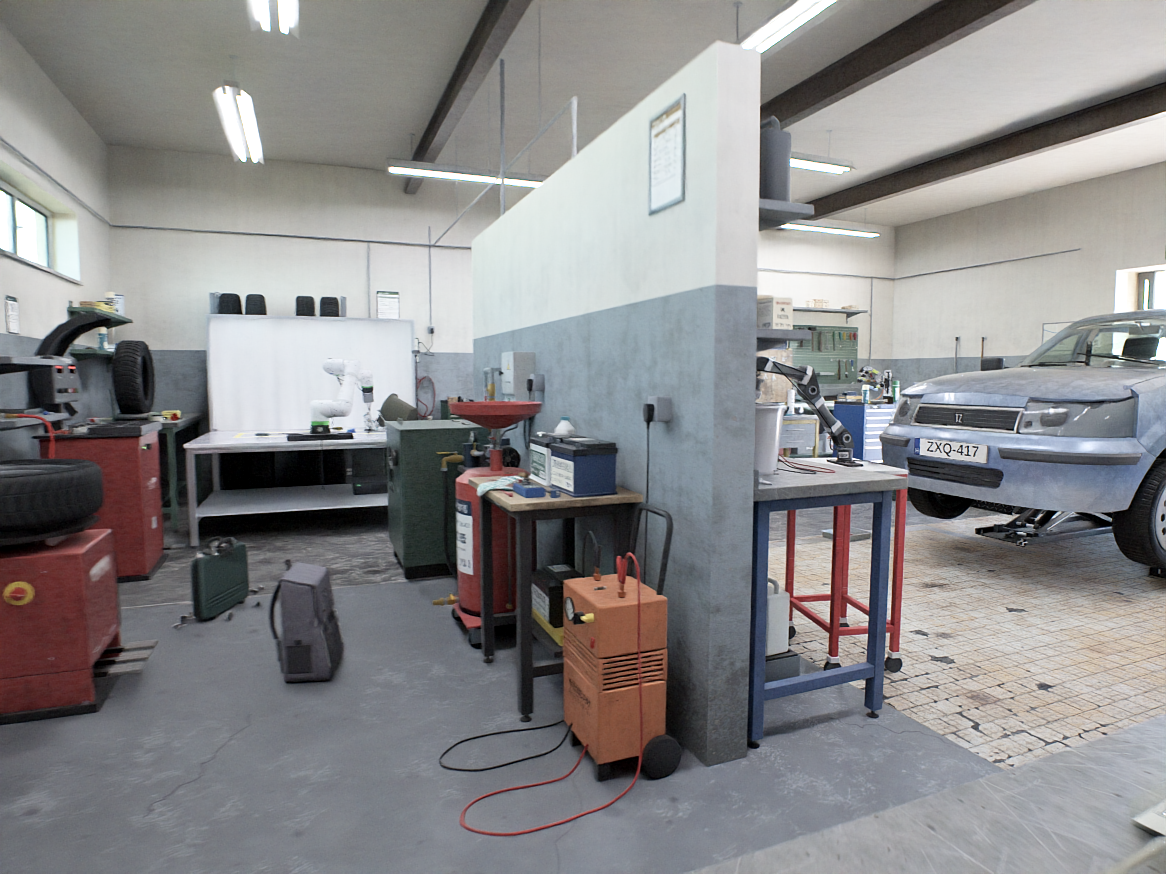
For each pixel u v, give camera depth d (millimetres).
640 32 4296
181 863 1698
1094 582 4068
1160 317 4760
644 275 2450
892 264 9892
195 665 2904
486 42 3981
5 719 2362
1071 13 3960
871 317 9761
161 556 4569
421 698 2627
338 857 1736
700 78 2063
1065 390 3731
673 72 4872
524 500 2395
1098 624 3367
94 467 2606
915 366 9625
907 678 2789
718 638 2134
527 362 3629
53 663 2422
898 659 2839
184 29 4184
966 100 5292
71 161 5287
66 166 5171
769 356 6848
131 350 5287
